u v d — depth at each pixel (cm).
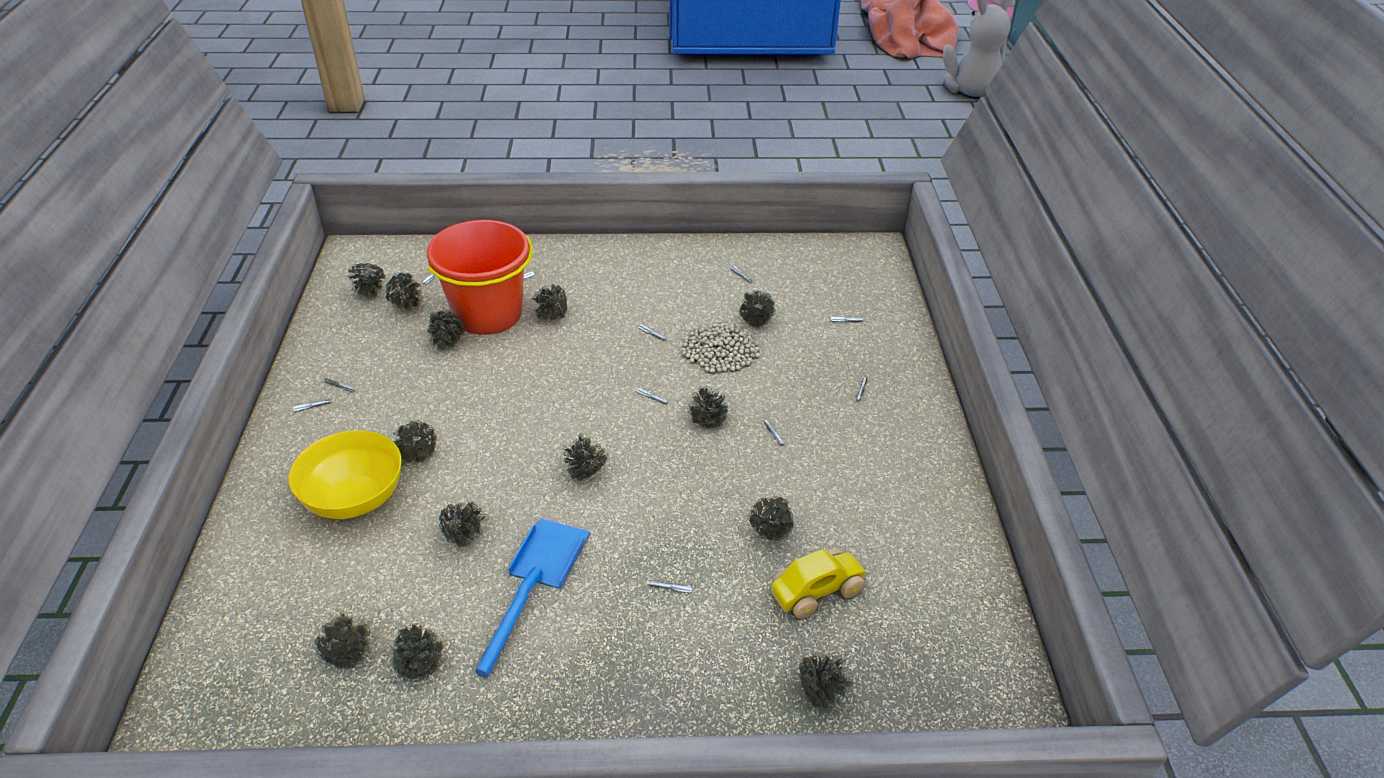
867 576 133.9
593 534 138.4
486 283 159.8
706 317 175.1
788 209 193.0
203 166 162.9
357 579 131.9
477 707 118.5
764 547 137.3
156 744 114.2
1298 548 97.4
